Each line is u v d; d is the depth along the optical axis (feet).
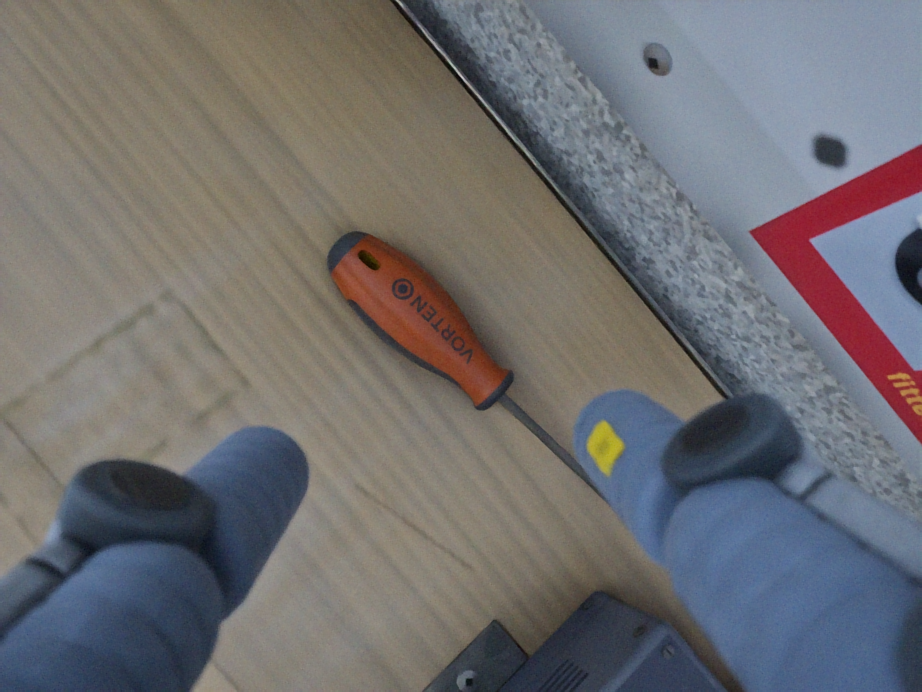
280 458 0.345
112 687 0.167
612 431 0.325
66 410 0.760
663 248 0.952
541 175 0.934
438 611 0.814
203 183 0.831
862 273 0.629
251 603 0.771
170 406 0.785
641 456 0.287
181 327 0.800
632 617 0.736
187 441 0.783
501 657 0.816
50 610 0.184
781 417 0.242
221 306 0.814
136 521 0.229
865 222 0.590
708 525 0.220
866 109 0.523
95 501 0.229
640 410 0.333
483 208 0.905
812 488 0.216
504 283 0.896
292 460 0.355
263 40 0.875
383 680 0.789
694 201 0.743
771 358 0.927
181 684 0.198
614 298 0.926
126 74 0.831
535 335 0.894
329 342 0.835
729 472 0.235
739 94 0.605
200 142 0.838
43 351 0.764
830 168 0.583
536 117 0.978
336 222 0.860
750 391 1.018
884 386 0.703
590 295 0.919
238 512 0.274
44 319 0.769
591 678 0.693
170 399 0.786
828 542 0.183
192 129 0.838
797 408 0.955
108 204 0.803
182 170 0.828
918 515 0.902
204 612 0.219
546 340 0.896
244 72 0.863
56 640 0.170
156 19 0.849
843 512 0.198
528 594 0.841
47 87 0.808
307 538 0.795
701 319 0.994
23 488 0.739
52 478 0.747
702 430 0.261
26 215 0.782
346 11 0.906
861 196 0.577
